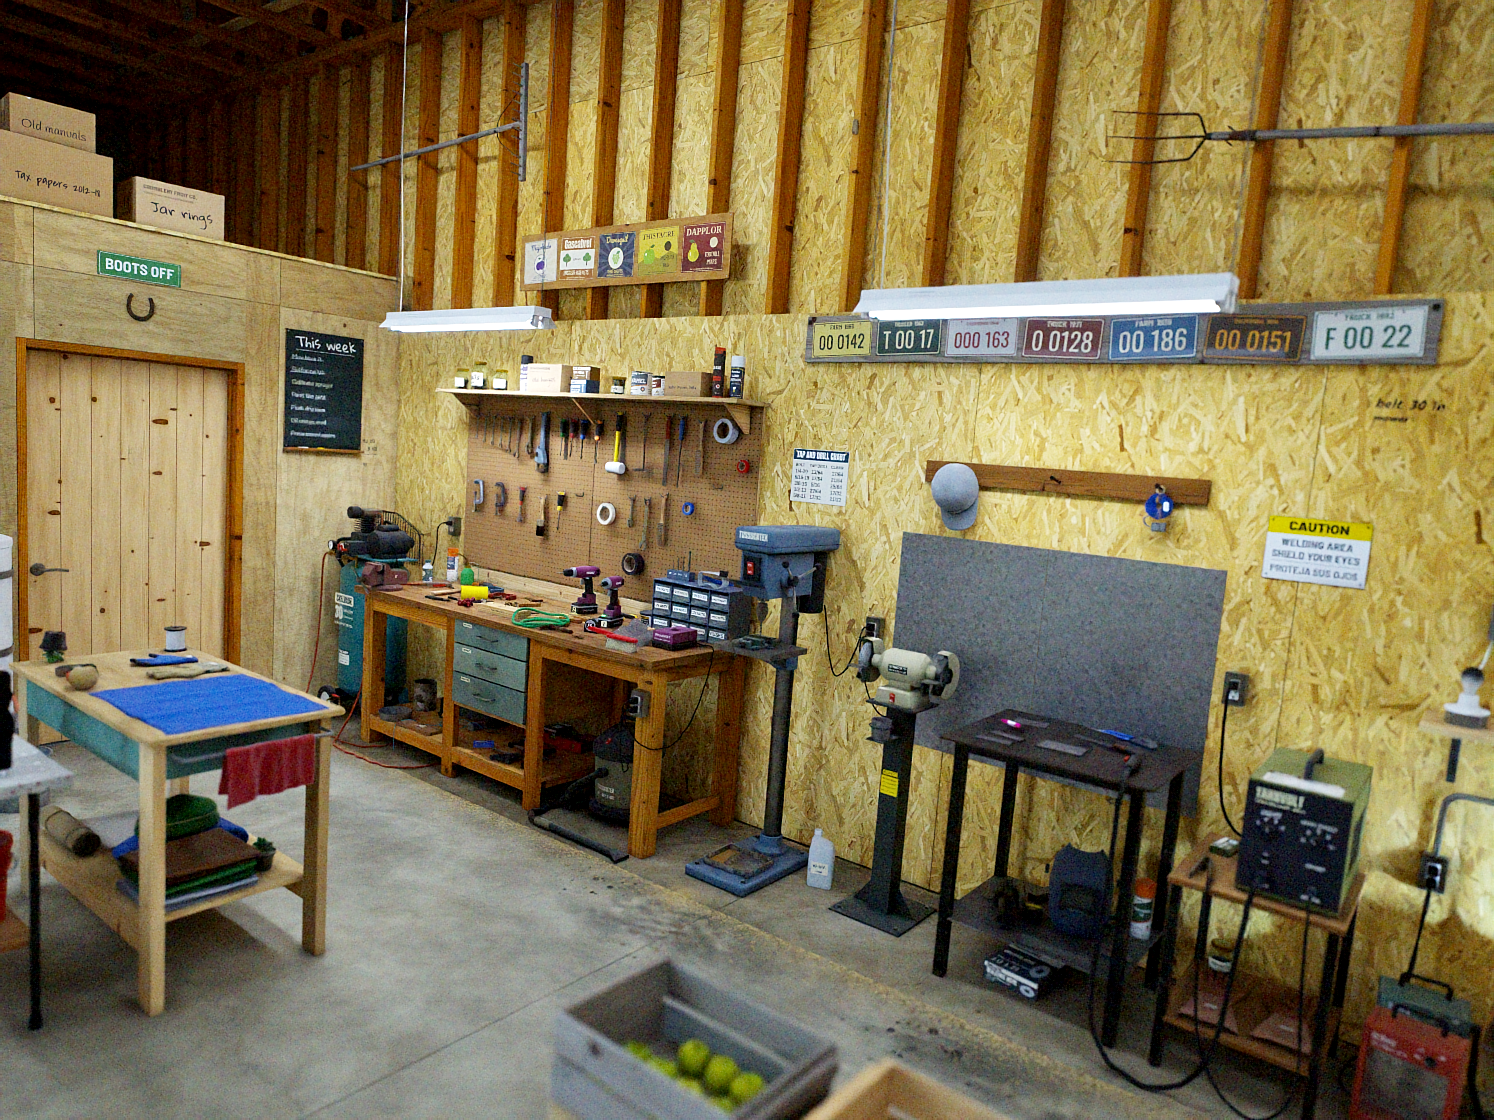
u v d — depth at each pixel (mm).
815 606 4346
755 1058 1936
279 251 7572
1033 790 3911
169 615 5602
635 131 5251
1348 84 3279
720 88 4731
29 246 4790
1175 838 3474
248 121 7678
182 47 7170
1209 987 3184
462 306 6113
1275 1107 2920
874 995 3369
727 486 4763
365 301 6189
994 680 3988
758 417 4630
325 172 6975
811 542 4184
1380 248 3136
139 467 5383
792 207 4632
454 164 6209
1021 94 3959
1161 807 3610
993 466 3931
